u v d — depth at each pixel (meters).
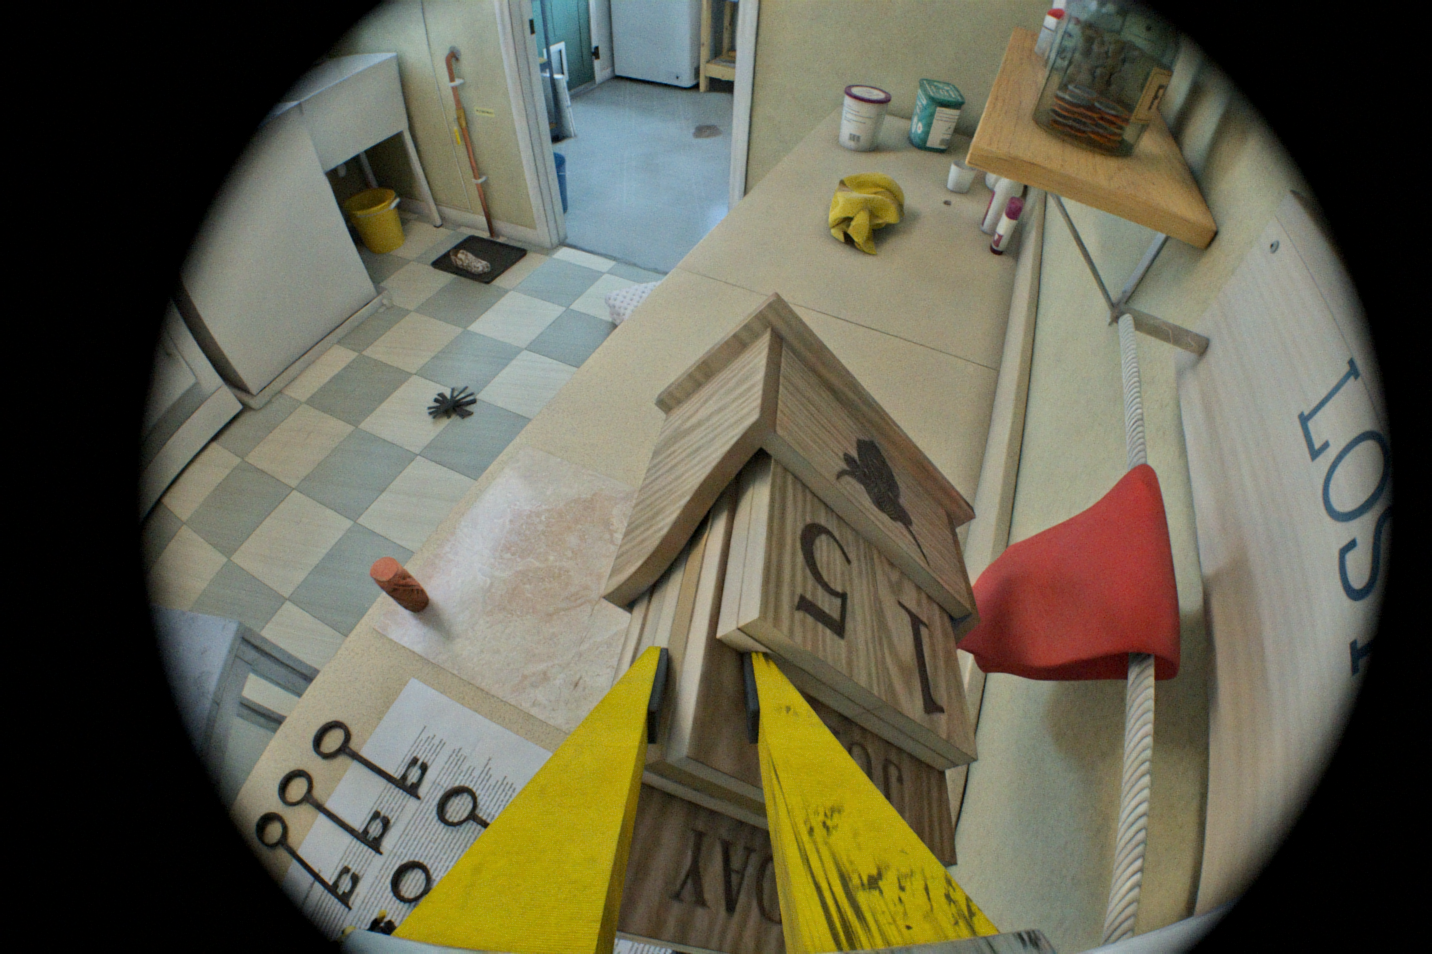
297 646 1.381
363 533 1.607
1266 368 0.233
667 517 0.175
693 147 3.392
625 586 0.170
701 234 2.754
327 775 0.474
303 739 0.489
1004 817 0.360
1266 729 0.164
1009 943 0.056
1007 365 0.863
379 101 1.987
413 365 2.043
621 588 0.171
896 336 0.945
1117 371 0.461
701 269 1.008
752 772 0.128
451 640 0.568
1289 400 0.210
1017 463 0.668
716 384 0.225
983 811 0.395
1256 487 0.217
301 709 0.505
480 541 0.641
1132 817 0.146
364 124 1.979
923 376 0.889
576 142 3.327
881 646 0.175
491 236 2.576
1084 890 0.243
